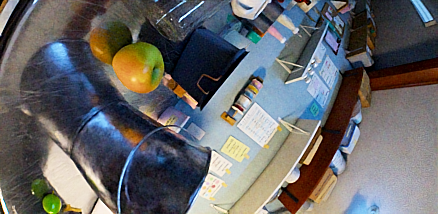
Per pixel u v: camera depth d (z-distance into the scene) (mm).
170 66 324
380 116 743
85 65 96
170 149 185
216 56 295
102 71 128
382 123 695
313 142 761
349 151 834
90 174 120
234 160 899
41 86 50
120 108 190
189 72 339
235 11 312
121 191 123
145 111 374
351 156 868
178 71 347
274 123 948
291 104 976
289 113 972
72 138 123
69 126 109
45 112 64
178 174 161
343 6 1030
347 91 963
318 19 1072
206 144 869
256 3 269
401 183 302
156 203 129
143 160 151
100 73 126
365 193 540
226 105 892
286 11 995
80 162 121
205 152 227
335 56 1096
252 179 921
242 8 262
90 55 95
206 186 862
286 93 969
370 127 813
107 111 167
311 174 842
